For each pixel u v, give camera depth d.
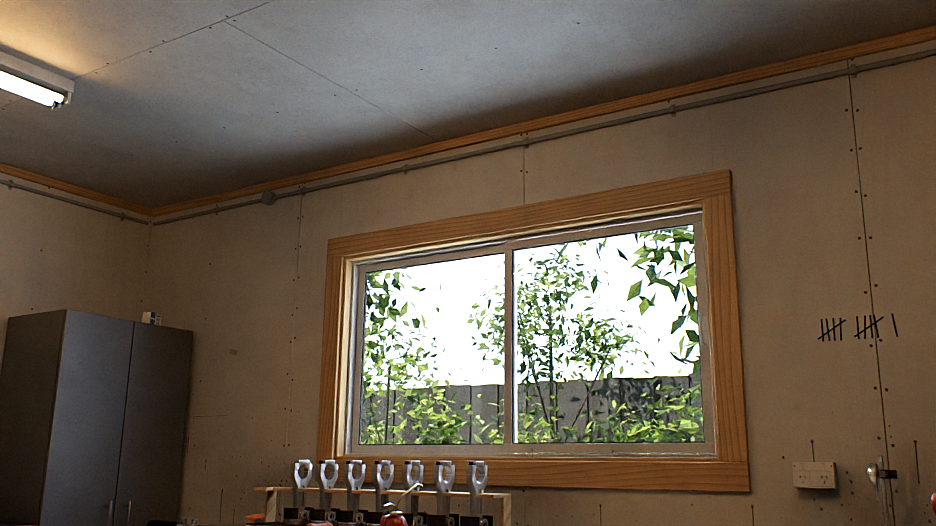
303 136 3.595
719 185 2.910
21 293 3.983
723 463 2.712
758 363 2.736
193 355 4.234
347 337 3.746
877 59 2.729
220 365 4.112
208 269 4.306
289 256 4.007
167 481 3.993
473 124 3.446
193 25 2.703
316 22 2.675
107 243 4.395
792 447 2.628
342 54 2.879
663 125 3.092
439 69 2.977
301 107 3.307
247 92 3.181
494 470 3.157
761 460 2.670
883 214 2.623
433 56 2.884
